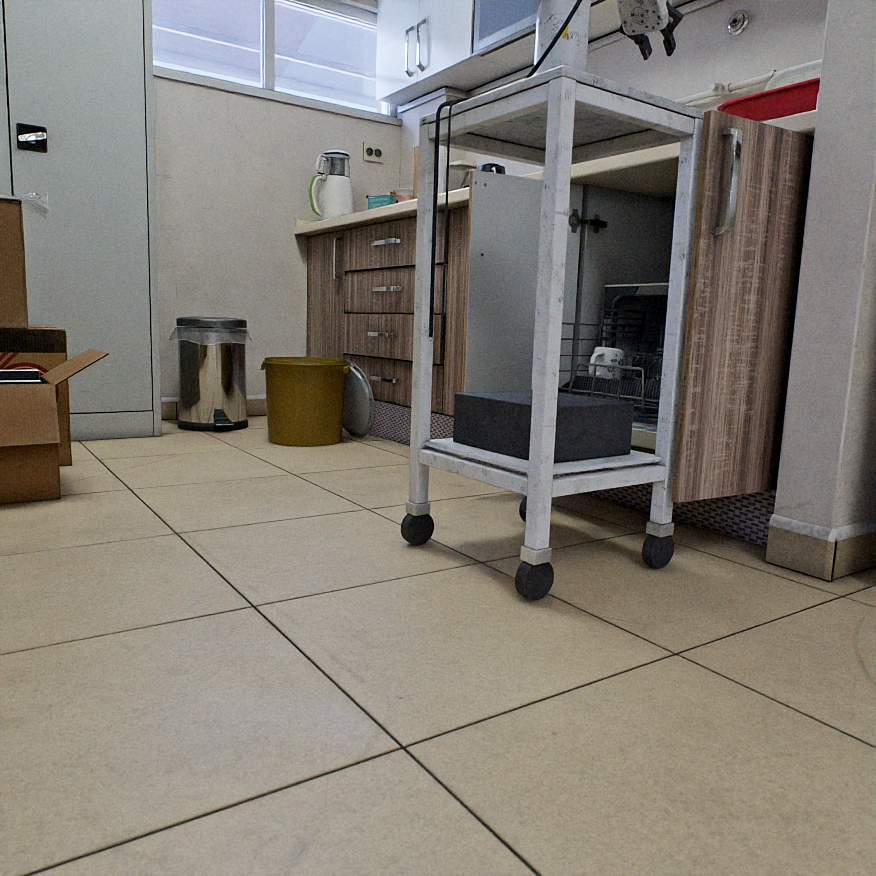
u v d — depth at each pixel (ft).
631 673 3.233
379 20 11.393
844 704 3.020
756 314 4.595
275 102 10.770
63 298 8.277
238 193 10.667
